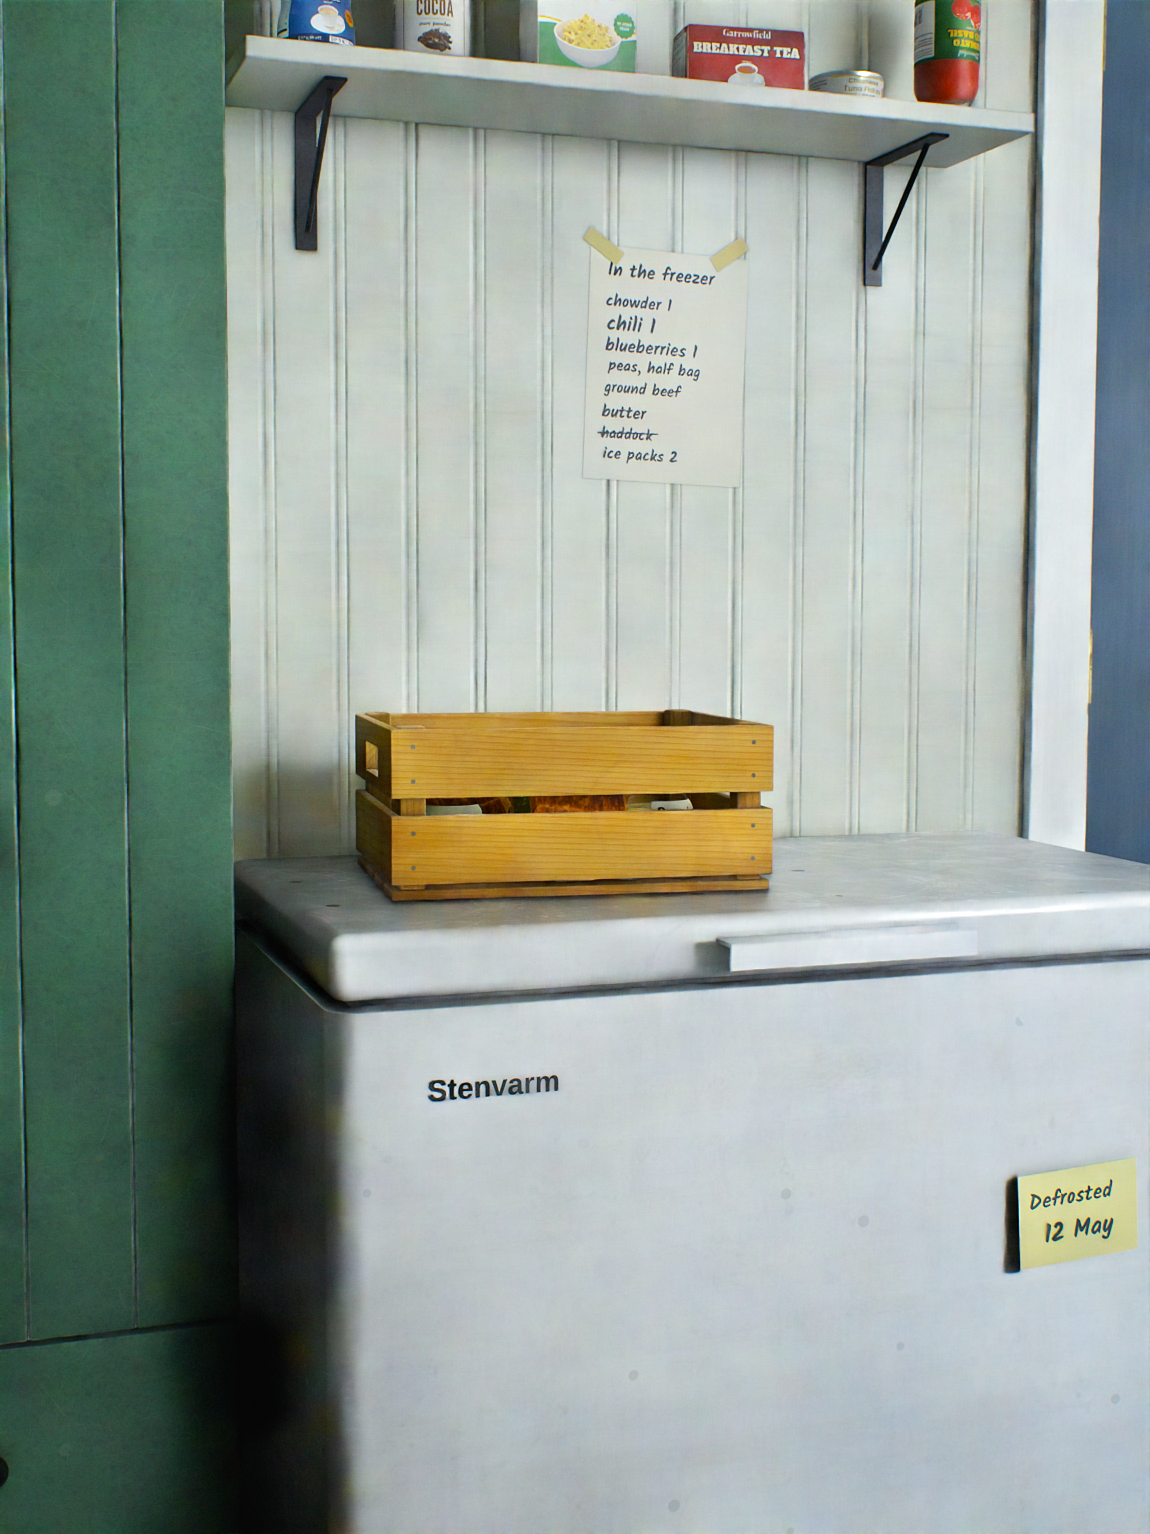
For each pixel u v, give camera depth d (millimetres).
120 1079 1684
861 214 2360
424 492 2207
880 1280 1770
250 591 2150
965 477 2434
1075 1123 1827
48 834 1648
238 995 2018
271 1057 1843
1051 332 2439
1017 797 2494
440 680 2229
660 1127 1686
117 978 1677
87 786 1656
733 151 2299
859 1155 1753
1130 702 2543
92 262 1625
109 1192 1688
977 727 2467
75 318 1624
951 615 2442
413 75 1973
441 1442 1641
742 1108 1711
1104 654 2524
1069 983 1813
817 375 2357
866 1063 1748
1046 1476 1847
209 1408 1732
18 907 1646
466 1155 1629
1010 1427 1829
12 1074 1654
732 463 2327
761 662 2361
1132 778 2553
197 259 1653
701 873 1803
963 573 2443
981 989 1782
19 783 1638
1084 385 2460
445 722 2001
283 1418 1829
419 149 2175
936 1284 1790
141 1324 1706
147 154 1633
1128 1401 1871
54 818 1649
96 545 1644
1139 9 2469
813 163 2334
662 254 2278
